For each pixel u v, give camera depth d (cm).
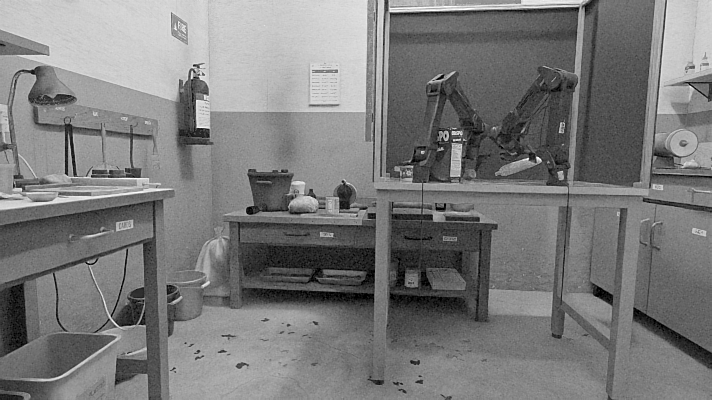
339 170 268.3
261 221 214.2
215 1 265.3
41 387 94.0
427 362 167.0
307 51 262.8
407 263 270.1
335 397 141.1
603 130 160.9
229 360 165.9
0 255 73.6
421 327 202.5
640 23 137.7
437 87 143.6
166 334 129.9
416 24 191.9
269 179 228.1
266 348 177.1
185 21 237.4
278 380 151.4
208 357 168.1
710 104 227.6
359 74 261.2
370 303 235.8
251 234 218.5
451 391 146.0
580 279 260.6
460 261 266.7
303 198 222.3
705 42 232.3
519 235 261.5
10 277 75.6
